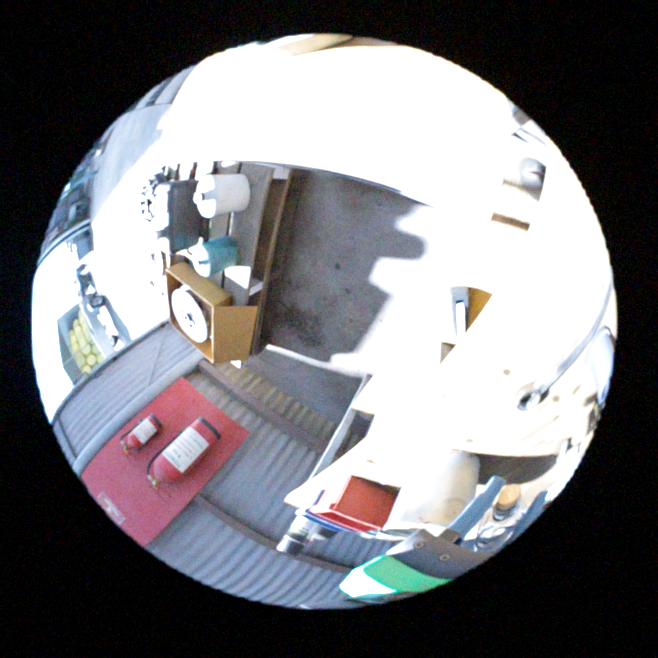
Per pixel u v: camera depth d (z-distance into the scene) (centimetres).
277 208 89.1
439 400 17.9
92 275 465.1
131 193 160.9
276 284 127.8
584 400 9.3
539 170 26.0
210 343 134.0
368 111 12.4
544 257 9.1
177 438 98.2
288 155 17.1
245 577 54.5
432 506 14.7
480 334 14.6
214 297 102.7
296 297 128.9
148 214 96.1
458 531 5.0
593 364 7.0
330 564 73.4
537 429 13.9
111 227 224.1
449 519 12.7
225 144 18.6
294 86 12.6
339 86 11.5
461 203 13.5
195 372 165.9
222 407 152.4
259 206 78.7
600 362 5.6
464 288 59.7
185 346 197.7
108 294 374.8
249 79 12.7
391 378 91.5
